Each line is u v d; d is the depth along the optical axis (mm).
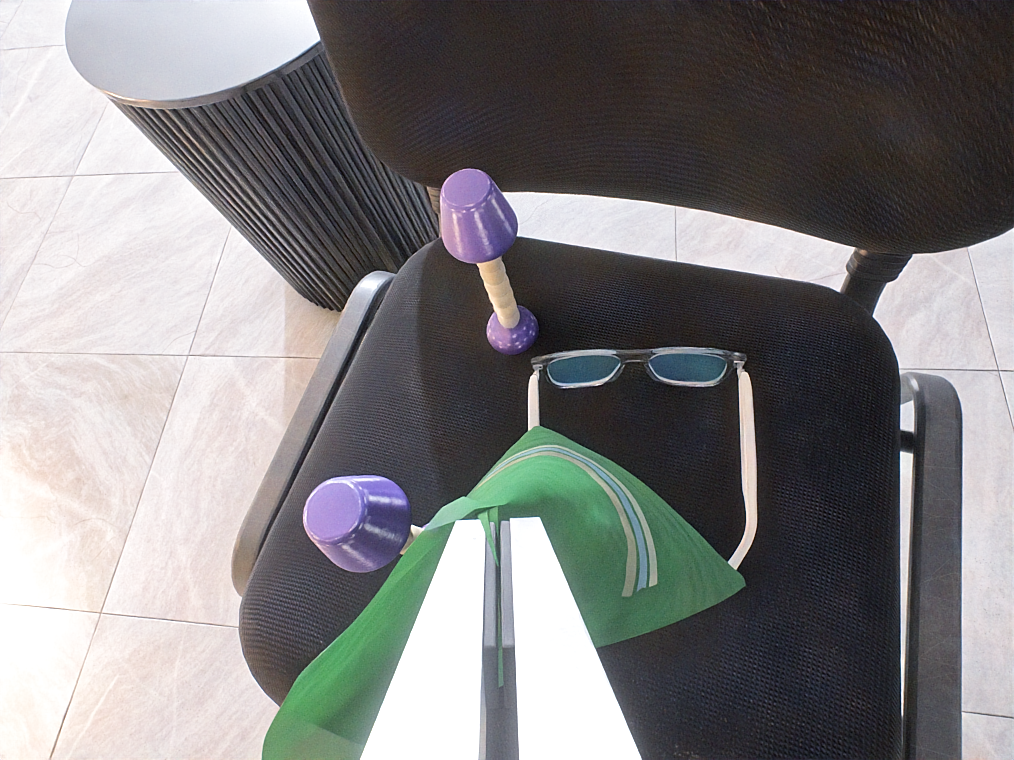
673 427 407
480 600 92
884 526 368
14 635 926
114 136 1373
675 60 368
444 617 88
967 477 798
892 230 395
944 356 867
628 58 376
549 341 449
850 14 311
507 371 444
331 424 458
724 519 377
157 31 653
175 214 1241
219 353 1080
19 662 908
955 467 405
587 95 404
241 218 810
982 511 779
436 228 946
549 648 82
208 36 635
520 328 437
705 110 388
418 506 412
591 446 412
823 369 406
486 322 464
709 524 377
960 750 343
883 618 349
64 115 1434
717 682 342
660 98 392
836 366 406
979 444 812
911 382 454
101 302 1175
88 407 1078
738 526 374
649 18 352
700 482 389
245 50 615
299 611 401
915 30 304
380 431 442
